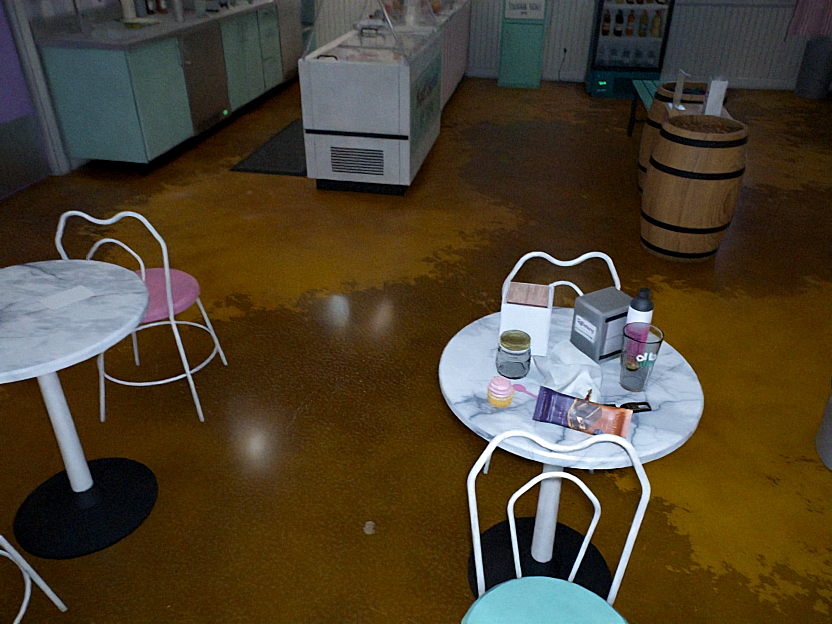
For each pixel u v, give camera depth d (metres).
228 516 2.192
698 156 3.501
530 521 2.164
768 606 1.938
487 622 1.352
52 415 2.009
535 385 1.585
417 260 3.805
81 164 5.105
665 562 2.059
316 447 2.474
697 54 7.451
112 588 1.963
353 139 4.491
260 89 6.595
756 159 5.408
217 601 1.927
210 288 3.498
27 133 4.635
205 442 2.493
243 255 3.834
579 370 1.540
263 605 1.917
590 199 4.639
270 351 3.006
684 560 2.067
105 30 4.925
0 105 4.394
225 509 2.218
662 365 1.661
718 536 2.148
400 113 4.348
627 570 2.032
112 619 1.880
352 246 3.953
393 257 3.834
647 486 1.294
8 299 1.904
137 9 5.300
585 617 1.365
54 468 2.375
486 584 1.957
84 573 2.007
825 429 2.430
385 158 4.516
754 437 2.553
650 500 2.272
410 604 1.923
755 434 2.567
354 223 4.243
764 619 1.903
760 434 2.568
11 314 1.835
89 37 4.584
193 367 2.897
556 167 5.211
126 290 1.956
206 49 5.503
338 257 3.826
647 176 3.785
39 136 4.747
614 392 1.566
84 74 4.622
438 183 4.882
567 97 7.161
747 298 3.468
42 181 4.804
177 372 2.865
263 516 2.193
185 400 2.703
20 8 4.404
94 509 2.161
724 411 2.682
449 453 2.454
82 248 3.885
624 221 4.314
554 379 1.595
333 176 4.648
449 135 5.923
